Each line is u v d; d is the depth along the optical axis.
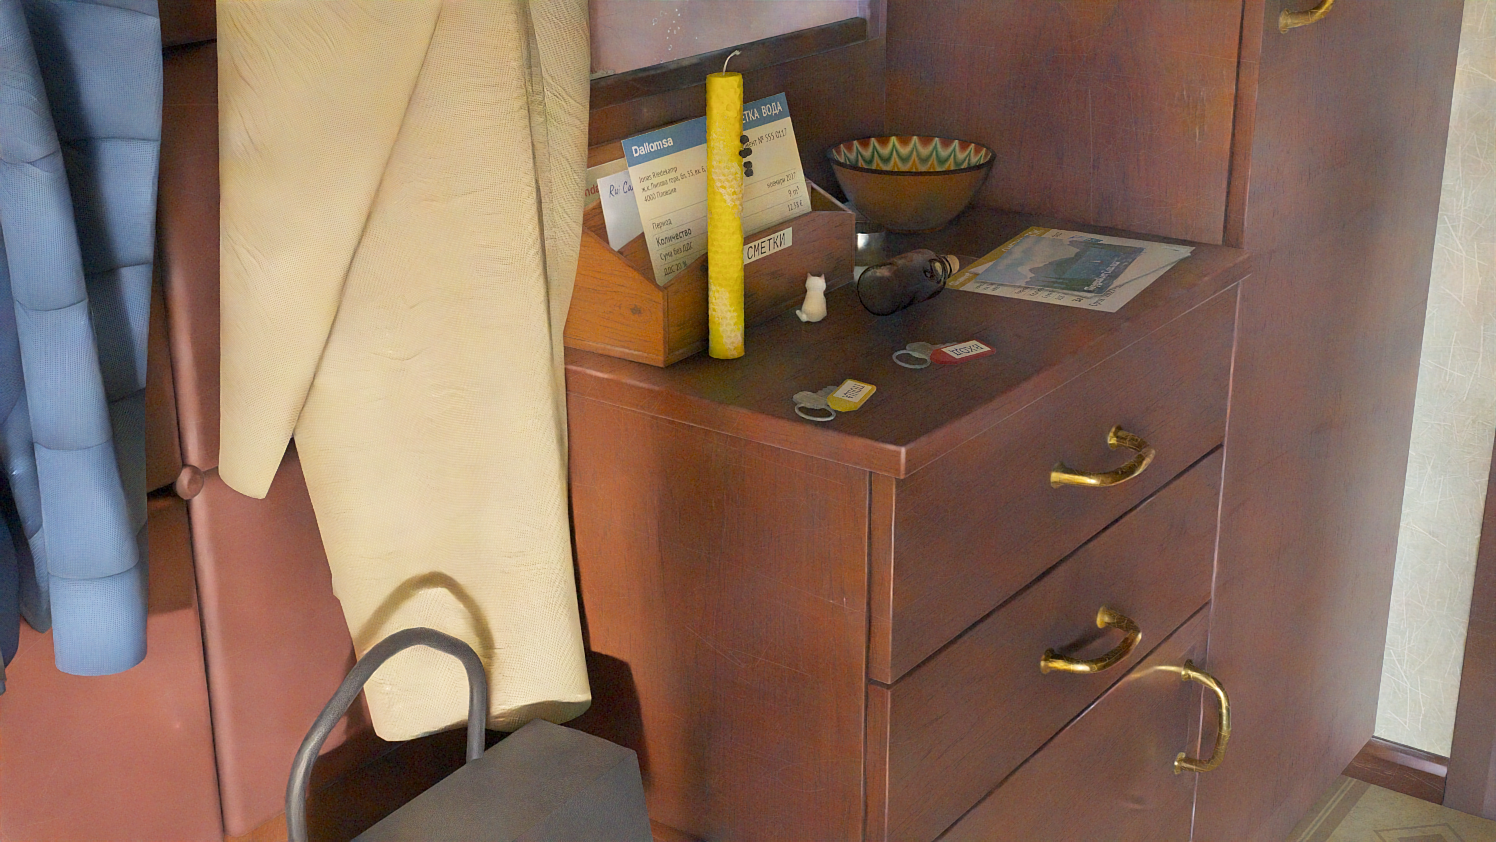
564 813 1.107
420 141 1.181
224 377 1.181
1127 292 1.538
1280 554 1.910
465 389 1.216
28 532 1.013
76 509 0.999
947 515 1.315
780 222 1.514
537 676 1.248
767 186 1.504
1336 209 1.837
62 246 0.955
